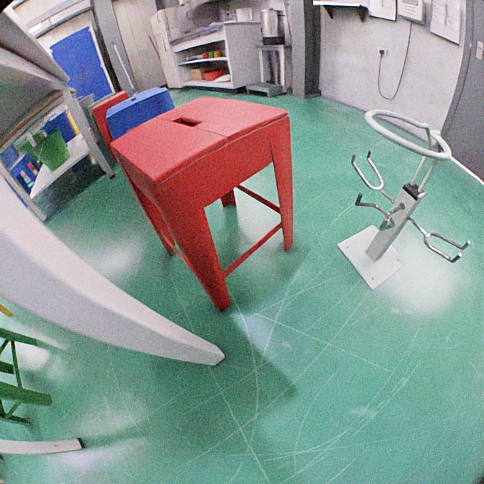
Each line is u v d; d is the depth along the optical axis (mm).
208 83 1979
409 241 653
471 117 638
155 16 1360
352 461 316
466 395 310
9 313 613
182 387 482
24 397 302
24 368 477
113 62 1794
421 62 674
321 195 815
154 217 594
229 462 358
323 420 401
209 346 413
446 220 687
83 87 1772
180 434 406
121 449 362
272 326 558
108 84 2029
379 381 430
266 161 370
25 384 434
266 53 1562
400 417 355
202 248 377
